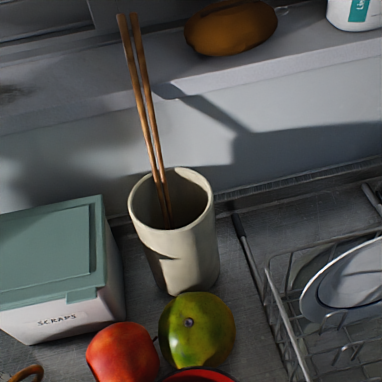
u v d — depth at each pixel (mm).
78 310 397
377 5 376
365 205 524
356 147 516
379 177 548
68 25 449
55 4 422
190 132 436
